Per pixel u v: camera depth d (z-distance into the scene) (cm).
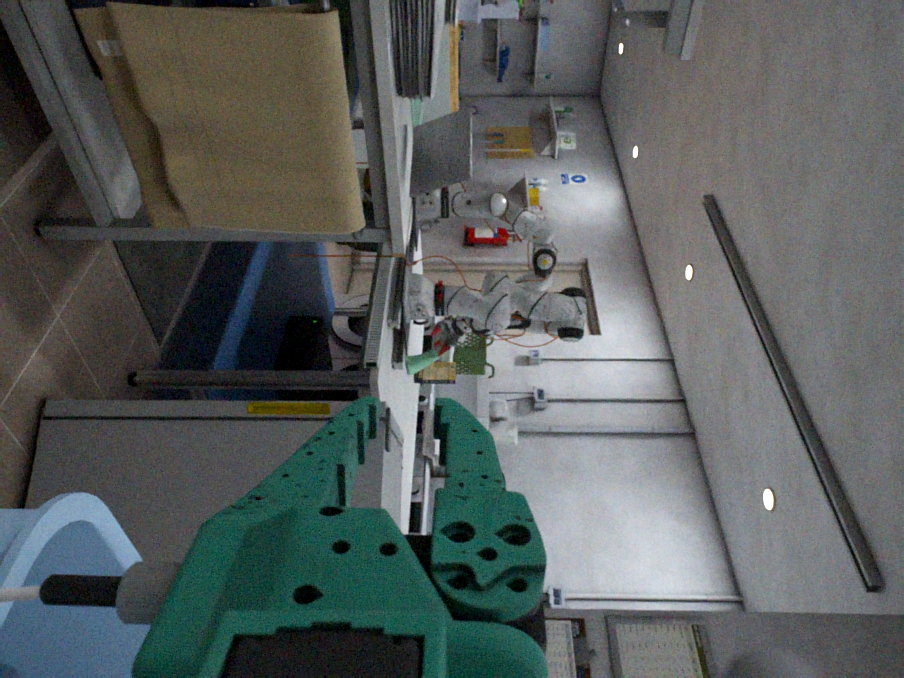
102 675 37.7
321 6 123.8
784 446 338.3
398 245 169.6
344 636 9.0
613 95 751.7
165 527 163.5
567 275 611.1
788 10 338.9
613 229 641.7
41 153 173.4
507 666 10.5
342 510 12.9
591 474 450.1
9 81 161.8
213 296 287.4
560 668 228.9
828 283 298.0
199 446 169.1
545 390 501.5
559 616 241.8
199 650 10.9
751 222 379.5
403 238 168.2
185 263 258.1
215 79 131.5
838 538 289.4
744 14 393.1
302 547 11.8
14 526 24.2
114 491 166.1
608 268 601.0
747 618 241.4
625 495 438.9
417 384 372.4
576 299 267.2
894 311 252.2
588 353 528.0
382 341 225.9
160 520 164.0
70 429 170.7
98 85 161.9
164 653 10.8
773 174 352.7
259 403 172.0
